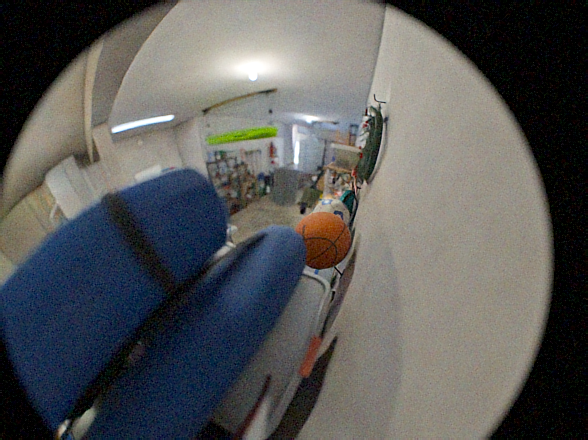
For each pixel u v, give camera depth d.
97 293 0.056
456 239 0.057
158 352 0.118
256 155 4.522
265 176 5.518
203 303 0.165
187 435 0.073
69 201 0.880
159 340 0.133
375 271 0.237
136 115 0.910
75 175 0.809
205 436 0.142
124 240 0.073
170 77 0.487
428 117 0.069
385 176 0.290
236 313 0.164
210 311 0.158
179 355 0.118
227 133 1.893
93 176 1.341
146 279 0.092
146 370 0.099
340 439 0.069
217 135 1.994
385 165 0.297
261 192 5.195
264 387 0.165
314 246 0.460
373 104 0.575
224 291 0.177
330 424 0.103
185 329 0.141
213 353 0.132
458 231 0.056
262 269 0.206
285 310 0.288
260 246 0.237
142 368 0.100
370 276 0.255
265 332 0.184
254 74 0.713
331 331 0.379
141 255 0.085
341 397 0.129
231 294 0.175
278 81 0.991
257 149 4.461
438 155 0.073
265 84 1.077
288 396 0.172
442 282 0.067
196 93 1.016
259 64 0.605
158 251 0.099
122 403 0.060
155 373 0.097
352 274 0.421
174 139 2.669
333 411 0.120
